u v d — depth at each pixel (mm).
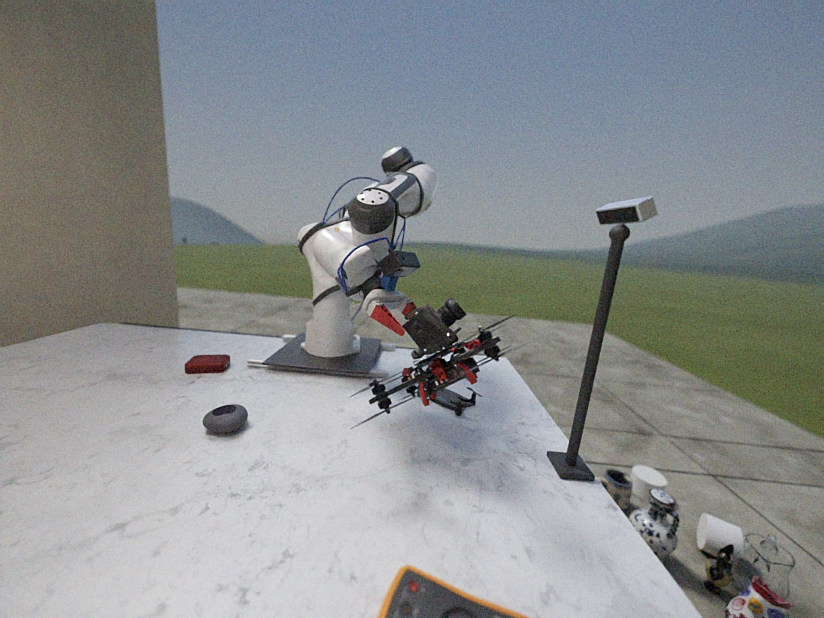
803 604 1043
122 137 1535
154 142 1711
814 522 1394
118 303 1591
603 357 3480
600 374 2961
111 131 1480
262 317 3942
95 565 341
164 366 824
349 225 845
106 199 1486
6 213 1140
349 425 633
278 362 846
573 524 444
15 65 1128
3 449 494
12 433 531
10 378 702
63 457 488
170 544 370
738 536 1133
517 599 342
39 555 346
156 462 494
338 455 544
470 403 696
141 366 813
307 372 860
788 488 1601
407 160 919
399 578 319
